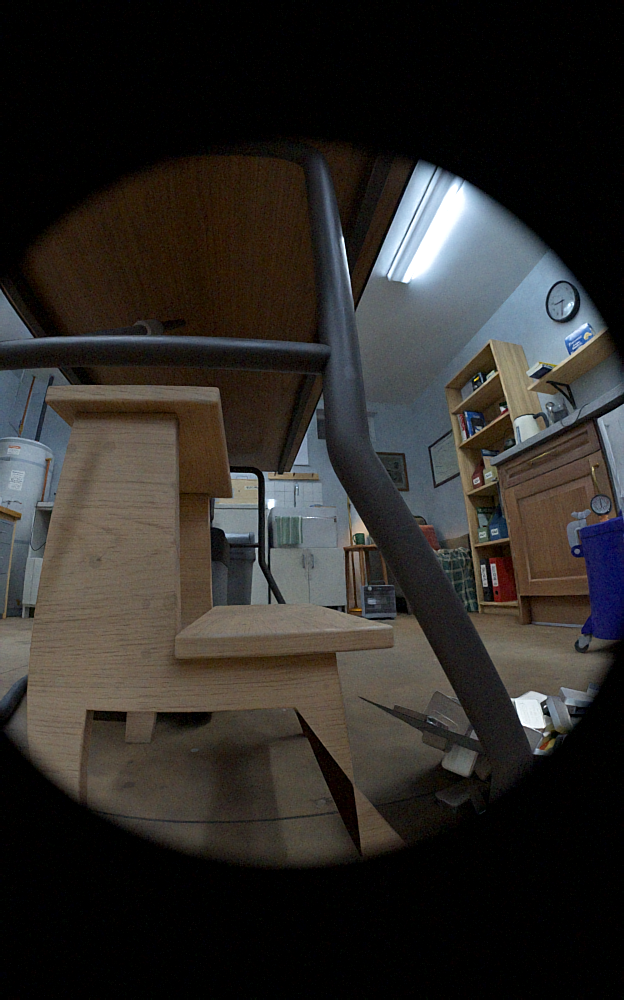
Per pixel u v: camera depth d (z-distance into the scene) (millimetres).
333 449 172
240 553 1278
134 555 281
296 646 261
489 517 2309
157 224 372
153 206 347
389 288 2181
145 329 323
